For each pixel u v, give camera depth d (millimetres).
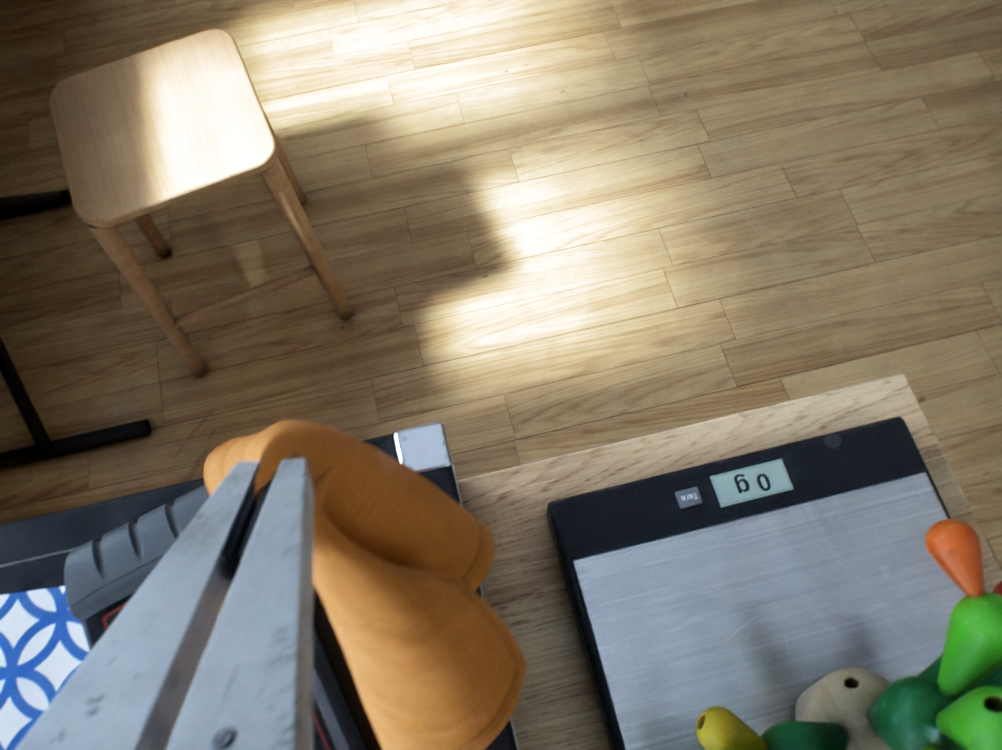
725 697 553
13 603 496
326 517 212
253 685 137
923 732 397
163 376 1565
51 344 1605
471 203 1705
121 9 1992
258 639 146
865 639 564
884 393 683
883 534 594
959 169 1695
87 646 484
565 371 1537
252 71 1886
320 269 1433
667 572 589
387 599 207
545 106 1807
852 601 575
